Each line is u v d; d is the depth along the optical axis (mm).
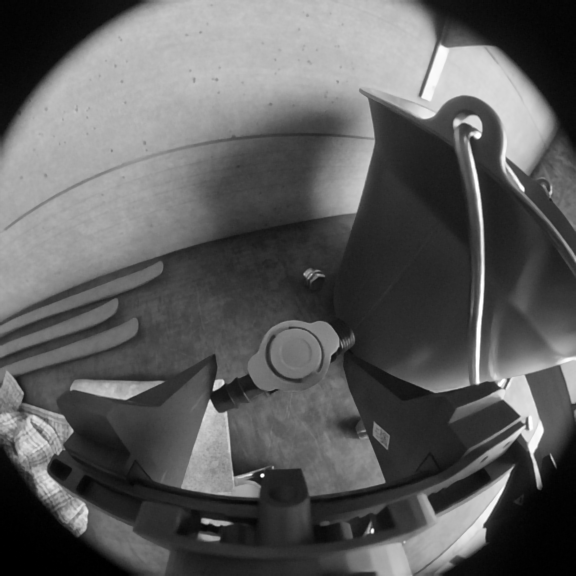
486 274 67
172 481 58
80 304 223
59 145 102
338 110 201
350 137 239
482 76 146
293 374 89
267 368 93
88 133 114
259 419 193
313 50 129
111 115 114
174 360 214
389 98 137
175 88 125
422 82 172
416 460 51
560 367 570
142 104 123
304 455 176
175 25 71
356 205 369
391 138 85
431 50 124
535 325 53
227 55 115
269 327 248
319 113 199
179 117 152
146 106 126
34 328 192
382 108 77
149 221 236
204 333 235
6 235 114
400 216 106
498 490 123
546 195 120
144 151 163
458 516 117
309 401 207
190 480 132
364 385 93
